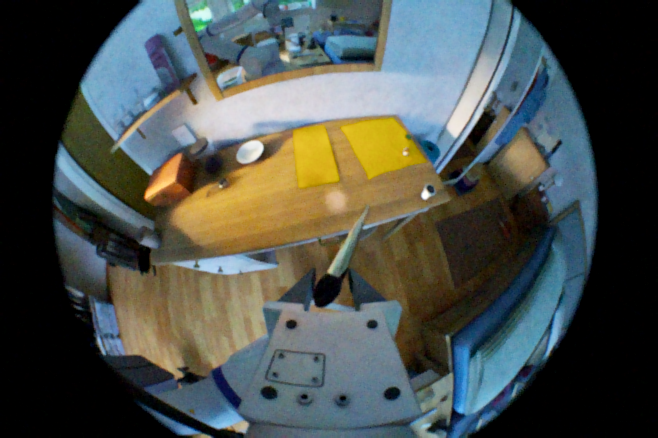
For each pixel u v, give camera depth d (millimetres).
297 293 126
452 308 826
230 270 828
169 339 760
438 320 770
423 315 917
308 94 533
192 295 1005
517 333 242
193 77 301
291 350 56
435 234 1176
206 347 807
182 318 896
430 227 1204
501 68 249
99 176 410
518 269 605
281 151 586
